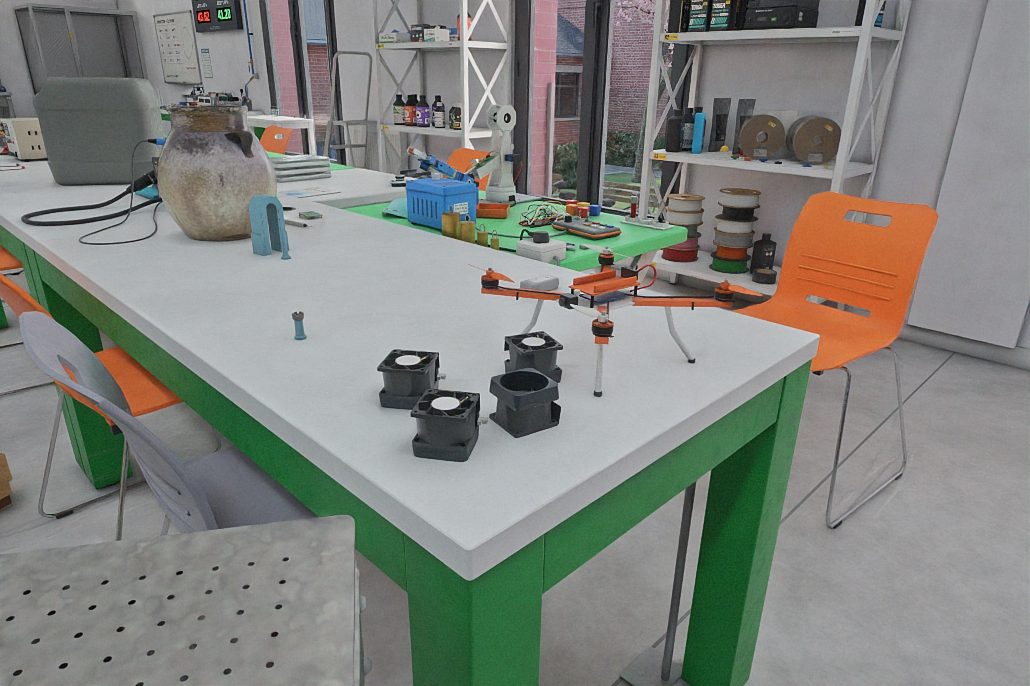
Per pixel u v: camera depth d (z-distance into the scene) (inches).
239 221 61.71
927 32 110.68
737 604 46.93
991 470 83.11
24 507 73.04
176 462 31.91
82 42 330.90
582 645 56.48
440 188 69.37
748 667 51.73
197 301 46.09
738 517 44.97
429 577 25.11
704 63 139.05
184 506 35.26
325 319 43.12
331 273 53.07
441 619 25.30
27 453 83.29
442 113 183.23
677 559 48.79
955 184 111.73
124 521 71.04
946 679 53.83
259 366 36.07
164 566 19.61
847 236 80.45
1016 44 101.58
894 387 105.33
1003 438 90.68
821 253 82.34
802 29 108.23
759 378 36.54
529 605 26.35
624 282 36.11
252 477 47.87
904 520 73.32
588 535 28.33
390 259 57.38
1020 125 103.72
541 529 25.17
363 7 214.19
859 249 79.30
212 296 47.17
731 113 137.73
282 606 18.21
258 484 47.19
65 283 58.60
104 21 362.91
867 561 66.95
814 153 116.21
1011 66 102.66
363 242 63.02
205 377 37.24
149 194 81.65
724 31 117.19
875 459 85.10
